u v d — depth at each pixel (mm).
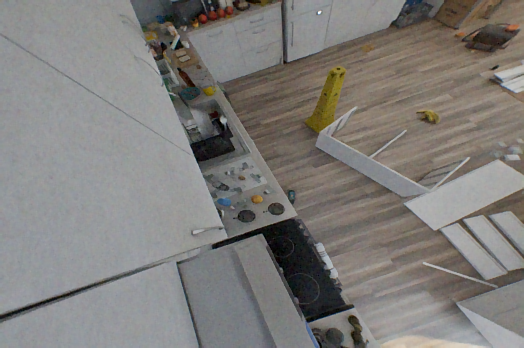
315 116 2173
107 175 285
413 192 1682
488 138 2005
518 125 2018
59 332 150
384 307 1553
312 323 883
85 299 177
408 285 1590
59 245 181
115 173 302
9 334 128
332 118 2189
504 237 1634
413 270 1628
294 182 2103
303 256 1015
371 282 1634
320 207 1952
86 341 162
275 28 2318
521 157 1882
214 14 2005
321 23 2397
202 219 507
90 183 250
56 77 298
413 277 1608
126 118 429
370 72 2604
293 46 2591
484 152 1952
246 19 2115
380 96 2417
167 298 263
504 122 2053
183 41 1888
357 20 2574
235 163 1292
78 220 210
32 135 214
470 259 1577
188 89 1636
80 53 400
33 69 266
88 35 480
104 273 205
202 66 1772
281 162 2226
